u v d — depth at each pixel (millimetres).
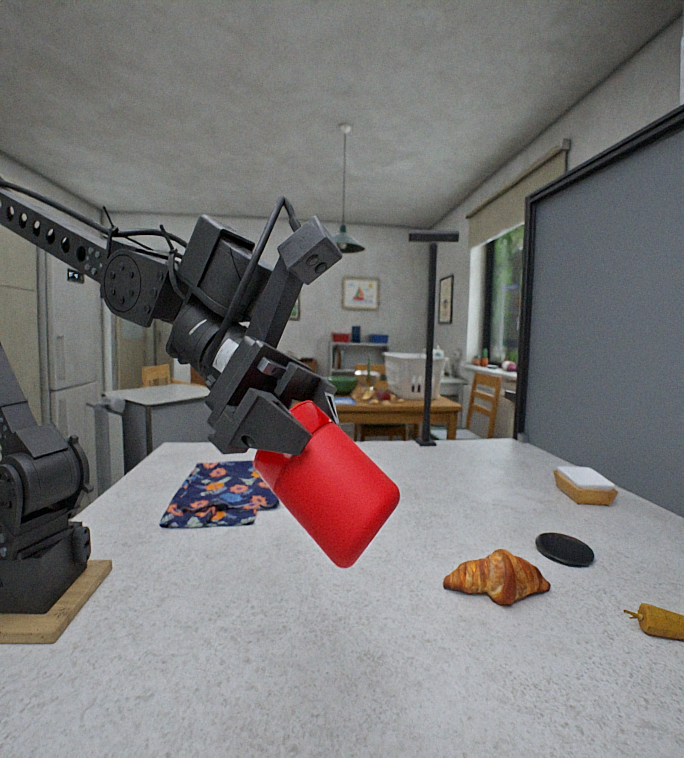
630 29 1586
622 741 309
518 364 1317
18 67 1929
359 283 4932
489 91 2116
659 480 795
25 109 2330
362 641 429
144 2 1552
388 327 5035
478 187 3536
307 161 3135
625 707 341
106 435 1447
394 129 2588
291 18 1651
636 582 534
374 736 319
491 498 836
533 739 315
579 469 892
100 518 680
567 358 1106
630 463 874
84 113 2403
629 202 882
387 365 2889
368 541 245
